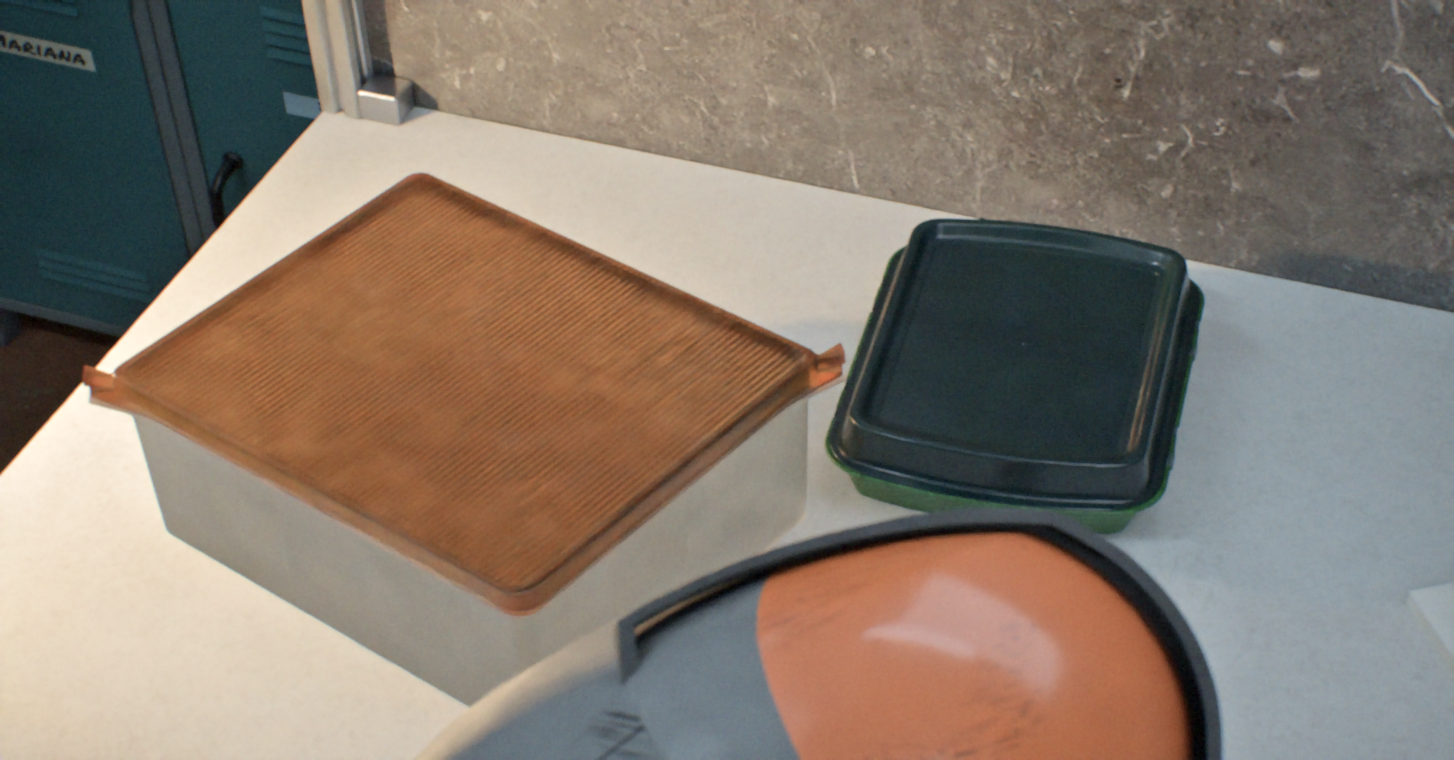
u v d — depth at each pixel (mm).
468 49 1809
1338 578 1499
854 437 1507
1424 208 1624
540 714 643
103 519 1553
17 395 2662
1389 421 1599
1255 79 1597
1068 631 632
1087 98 1652
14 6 2319
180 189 2420
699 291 1705
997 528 674
